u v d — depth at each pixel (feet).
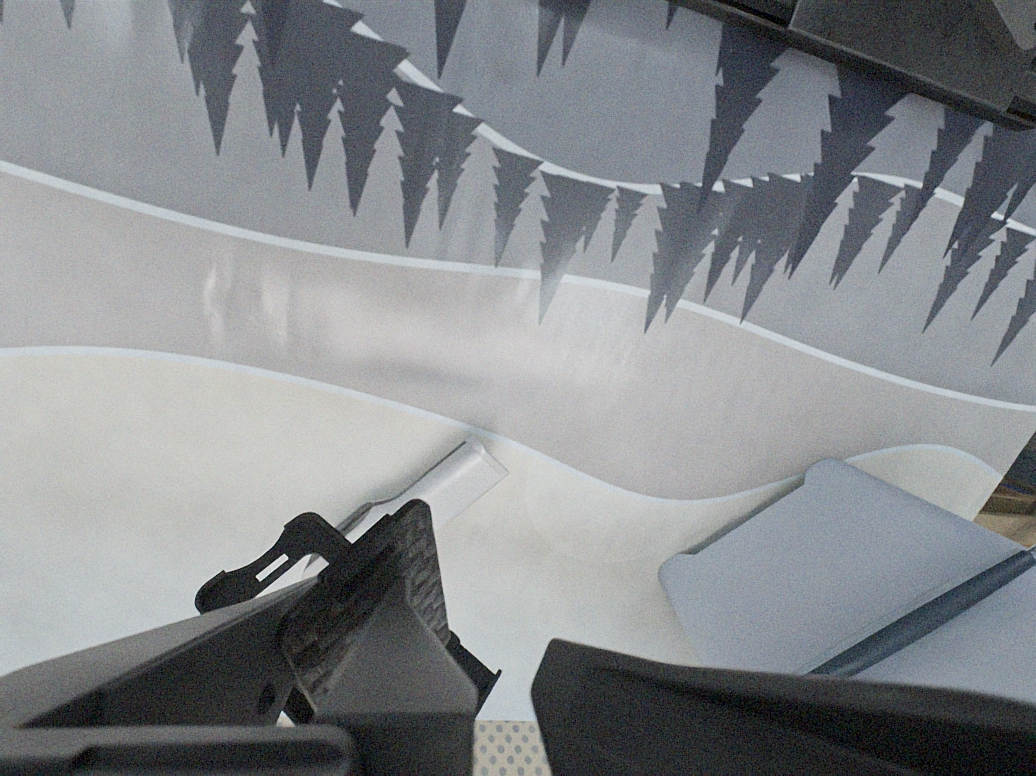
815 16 0.875
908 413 1.462
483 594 1.523
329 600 0.333
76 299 1.033
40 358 1.070
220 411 1.173
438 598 0.497
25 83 0.880
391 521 0.375
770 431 1.420
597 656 0.259
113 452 1.178
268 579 0.595
